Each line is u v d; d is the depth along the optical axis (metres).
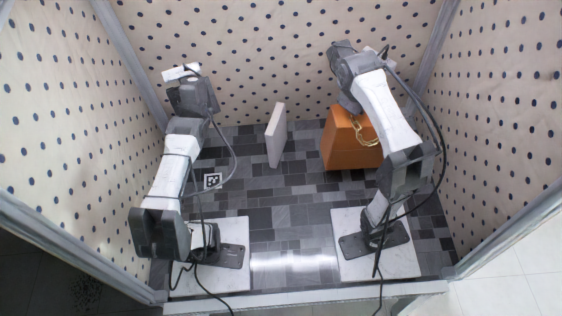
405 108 1.336
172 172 0.749
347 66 0.785
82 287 1.823
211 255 1.038
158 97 1.213
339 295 1.048
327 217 1.165
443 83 1.085
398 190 0.752
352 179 1.230
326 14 0.990
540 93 0.691
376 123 0.760
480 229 0.945
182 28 0.996
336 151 1.094
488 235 0.910
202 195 1.225
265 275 1.083
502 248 0.837
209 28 1.002
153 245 0.727
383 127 0.734
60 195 0.705
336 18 1.003
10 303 1.802
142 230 0.704
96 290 1.811
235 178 1.252
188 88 0.827
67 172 0.733
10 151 0.589
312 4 0.962
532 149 0.725
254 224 1.165
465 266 0.979
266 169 1.264
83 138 0.802
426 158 0.714
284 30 1.024
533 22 0.695
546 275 1.753
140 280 1.034
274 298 1.052
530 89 0.716
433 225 1.137
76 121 0.780
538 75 0.692
